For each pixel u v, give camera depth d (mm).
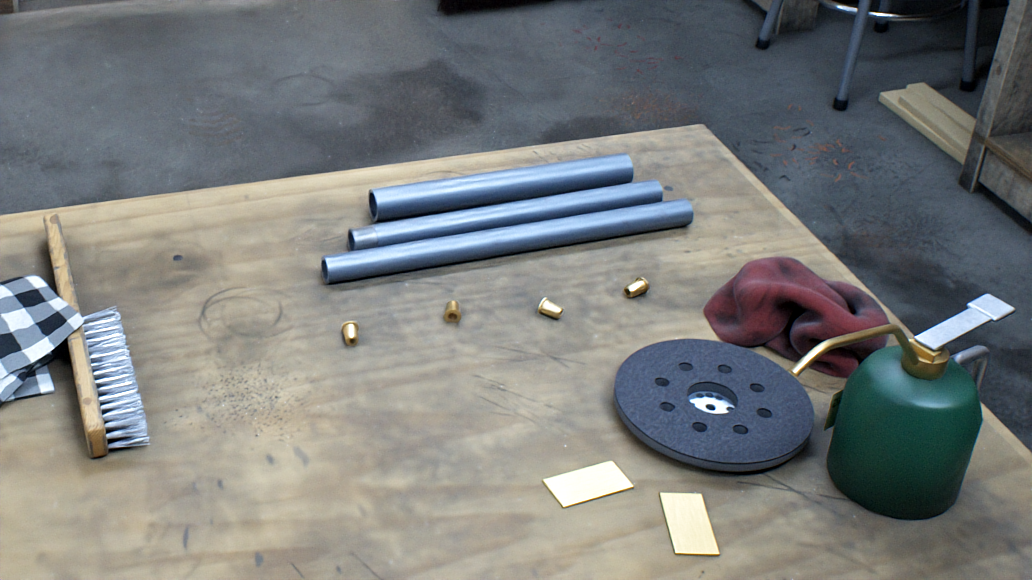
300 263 1111
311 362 1007
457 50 3169
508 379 983
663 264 1091
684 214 1122
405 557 849
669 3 3332
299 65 3137
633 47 3148
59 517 888
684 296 1056
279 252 1125
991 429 922
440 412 957
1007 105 2505
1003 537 844
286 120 2929
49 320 1021
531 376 985
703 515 866
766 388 944
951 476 842
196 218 1172
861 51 3089
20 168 2808
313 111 2958
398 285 1082
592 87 2999
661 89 2979
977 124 2555
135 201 1197
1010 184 2498
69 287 1055
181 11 3400
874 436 842
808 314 994
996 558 830
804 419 917
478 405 962
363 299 1068
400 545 857
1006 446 909
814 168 2693
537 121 2885
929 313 2306
